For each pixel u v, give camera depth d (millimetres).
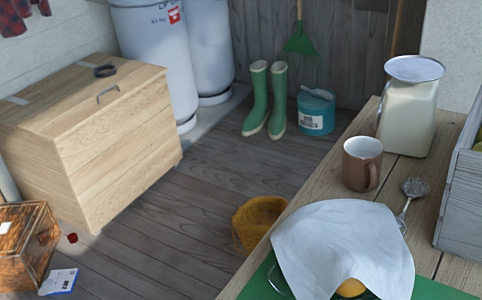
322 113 2549
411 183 964
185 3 2535
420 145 1019
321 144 2564
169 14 2286
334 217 831
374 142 961
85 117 1848
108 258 1994
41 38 2188
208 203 2235
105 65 2207
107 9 2477
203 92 2872
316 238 747
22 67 2135
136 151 2165
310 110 2545
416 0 2276
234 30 2981
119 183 2122
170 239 2057
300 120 2642
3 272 1805
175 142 2405
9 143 1990
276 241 785
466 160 699
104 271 1936
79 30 2355
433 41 1732
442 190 952
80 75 2184
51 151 1813
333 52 2682
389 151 1061
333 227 799
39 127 1812
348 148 973
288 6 2675
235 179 2370
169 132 2341
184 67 2486
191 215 2175
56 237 2078
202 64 2749
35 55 2178
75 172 1883
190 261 1943
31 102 1994
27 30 1979
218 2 2601
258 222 2089
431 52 1759
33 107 1955
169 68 2420
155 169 2321
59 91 2061
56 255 2033
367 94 2714
